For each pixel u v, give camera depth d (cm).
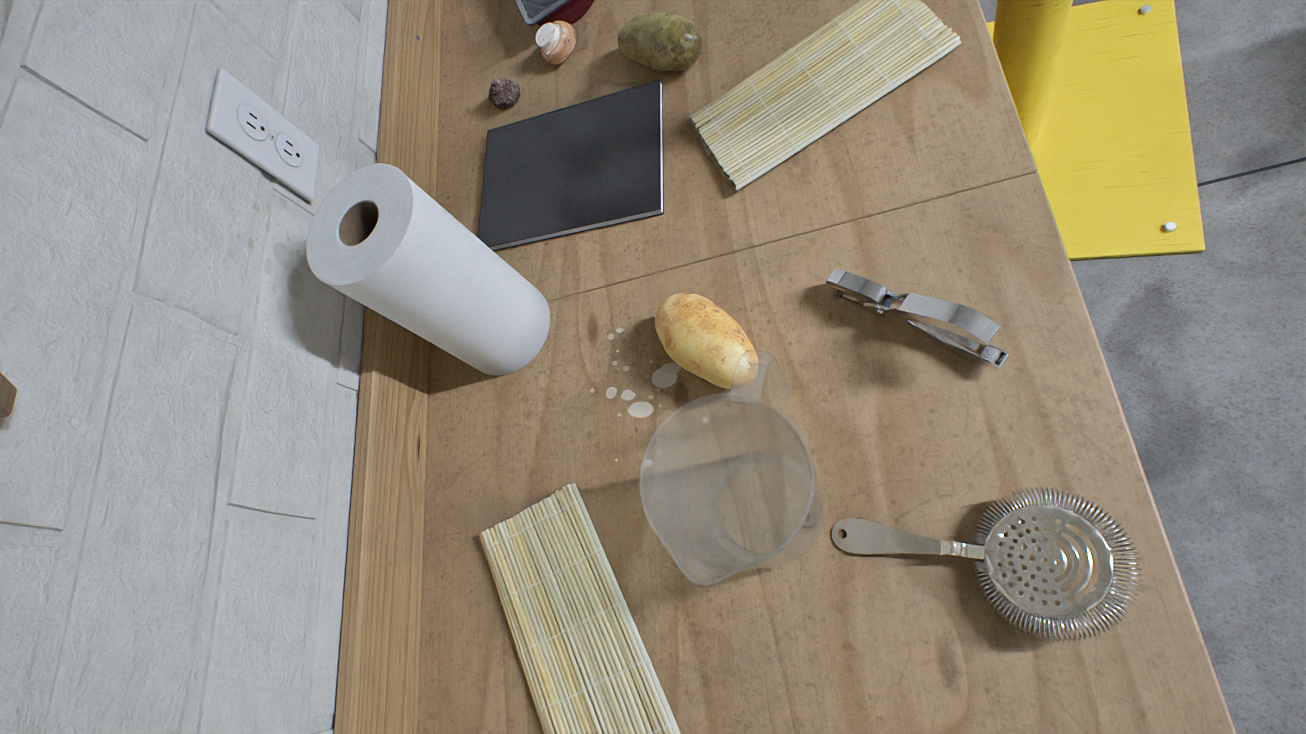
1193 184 131.0
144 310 49.9
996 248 57.3
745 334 60.2
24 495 40.5
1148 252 130.4
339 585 61.7
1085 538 48.6
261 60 65.5
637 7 82.5
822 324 61.1
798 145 66.6
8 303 41.7
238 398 56.2
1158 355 125.6
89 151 48.3
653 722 55.3
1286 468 113.6
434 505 71.6
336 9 78.1
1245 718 106.2
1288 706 104.8
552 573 63.0
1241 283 124.1
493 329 65.4
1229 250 126.4
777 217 66.2
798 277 63.4
